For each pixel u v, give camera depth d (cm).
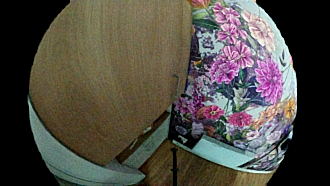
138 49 20.0
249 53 25.6
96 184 15.7
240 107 45.0
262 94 28.3
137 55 20.7
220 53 39.1
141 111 32.0
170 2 17.5
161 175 87.3
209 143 71.0
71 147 9.7
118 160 50.4
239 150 53.0
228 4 13.5
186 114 83.9
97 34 9.6
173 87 48.8
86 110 13.8
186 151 119.6
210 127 72.1
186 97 73.5
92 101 14.7
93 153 16.7
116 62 16.6
